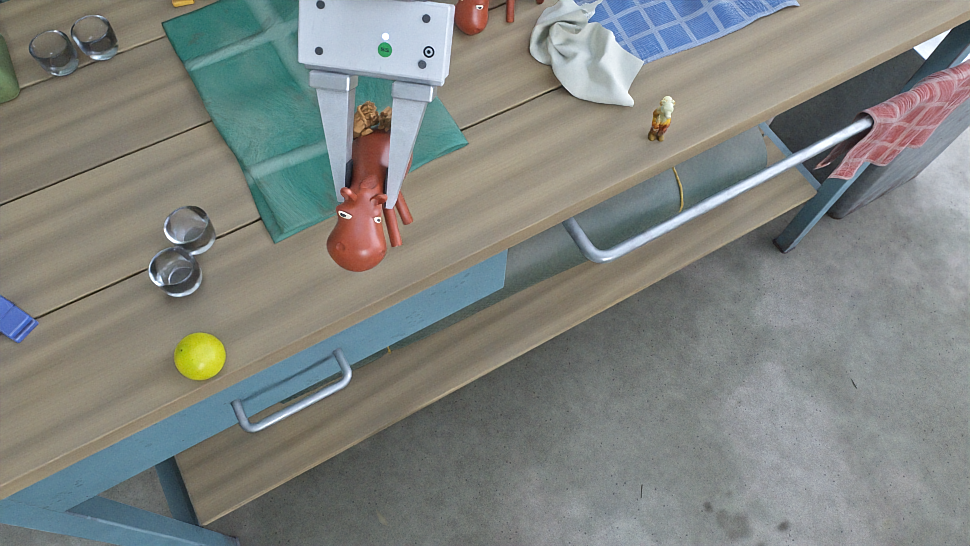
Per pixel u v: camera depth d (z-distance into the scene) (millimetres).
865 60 870
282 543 1408
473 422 1525
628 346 1610
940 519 1461
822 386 1581
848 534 1444
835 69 862
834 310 1663
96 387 666
